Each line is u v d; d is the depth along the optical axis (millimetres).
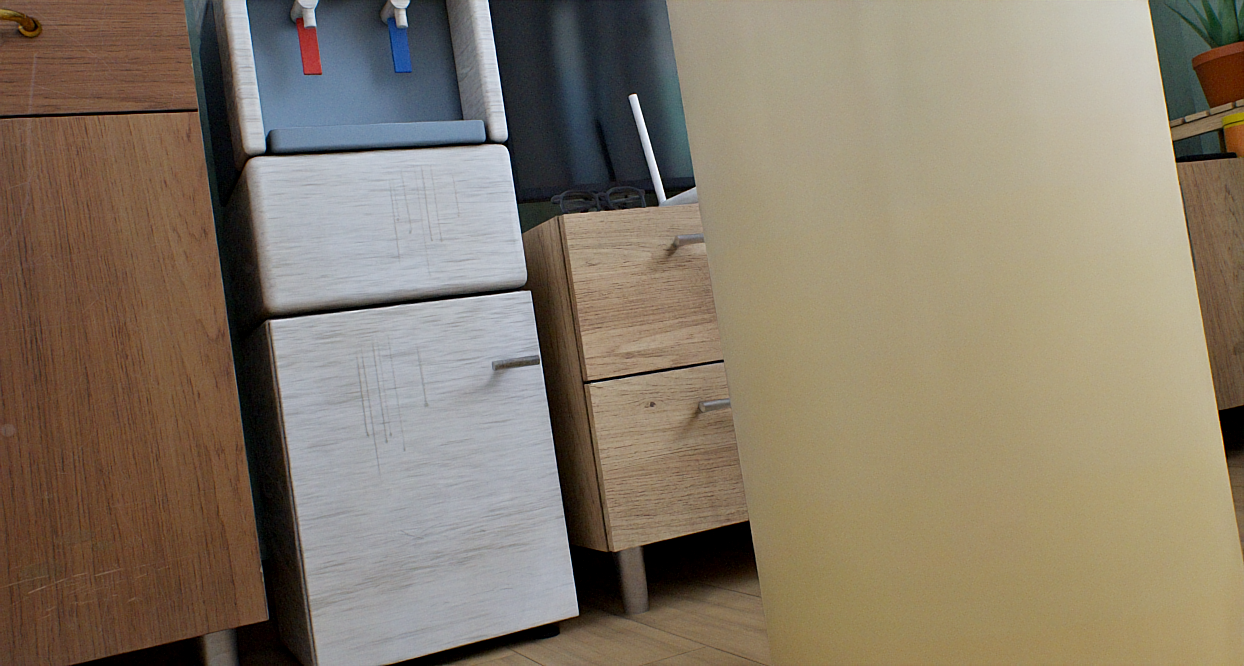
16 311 1085
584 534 1388
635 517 1331
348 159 1263
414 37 1415
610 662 1172
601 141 1633
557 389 1412
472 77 1373
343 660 1204
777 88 757
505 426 1310
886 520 728
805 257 752
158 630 1110
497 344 1316
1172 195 766
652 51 1685
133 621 1101
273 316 1238
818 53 736
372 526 1232
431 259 1292
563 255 1345
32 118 1109
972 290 704
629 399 1343
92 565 1091
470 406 1294
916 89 712
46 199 1106
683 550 1787
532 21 1605
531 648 1287
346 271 1249
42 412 1086
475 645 1345
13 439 1073
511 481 1306
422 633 1243
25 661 1058
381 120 1386
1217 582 732
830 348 744
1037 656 695
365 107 1379
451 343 1292
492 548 1288
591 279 1338
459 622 1262
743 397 831
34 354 1088
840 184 733
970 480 704
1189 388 741
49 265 1102
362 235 1261
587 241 1341
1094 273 709
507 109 1575
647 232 1377
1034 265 703
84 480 1095
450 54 1434
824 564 764
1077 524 696
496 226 1330
